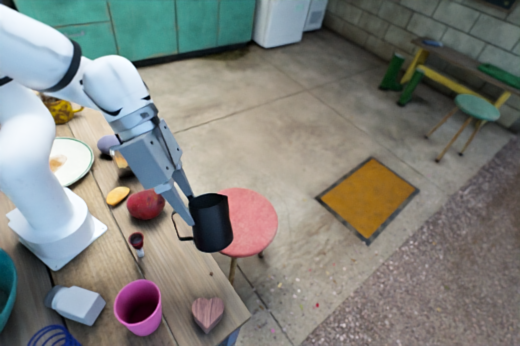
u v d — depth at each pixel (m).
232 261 1.094
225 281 0.651
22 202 0.511
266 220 1.112
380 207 1.841
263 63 2.989
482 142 2.579
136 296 0.554
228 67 2.818
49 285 0.591
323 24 4.020
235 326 0.591
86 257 0.641
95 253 0.651
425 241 1.729
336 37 3.819
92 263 0.635
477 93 2.893
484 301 1.517
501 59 2.652
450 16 2.838
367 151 2.237
